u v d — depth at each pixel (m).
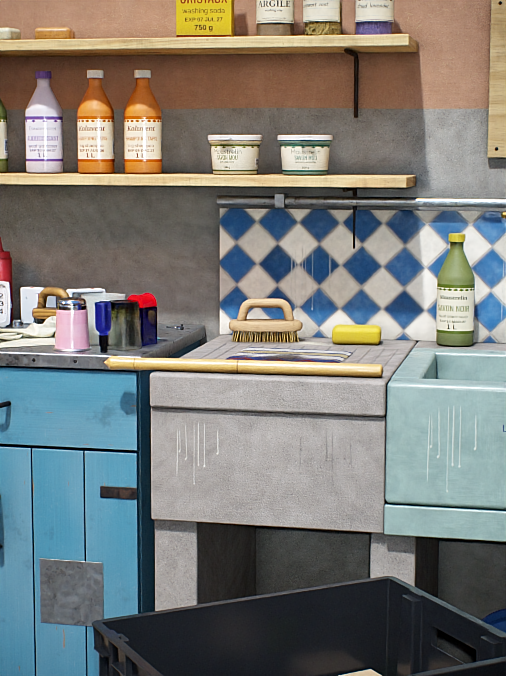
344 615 2.359
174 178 3.140
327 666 2.353
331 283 3.296
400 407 2.692
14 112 3.421
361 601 2.371
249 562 3.351
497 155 3.175
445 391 2.670
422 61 3.200
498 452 2.664
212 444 2.792
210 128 3.324
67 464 2.947
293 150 3.128
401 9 3.194
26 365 2.929
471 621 2.179
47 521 2.974
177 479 2.817
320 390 2.721
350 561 3.388
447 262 3.162
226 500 2.801
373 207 3.267
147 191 3.377
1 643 3.033
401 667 2.329
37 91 3.279
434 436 2.686
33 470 2.965
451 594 3.347
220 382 2.761
